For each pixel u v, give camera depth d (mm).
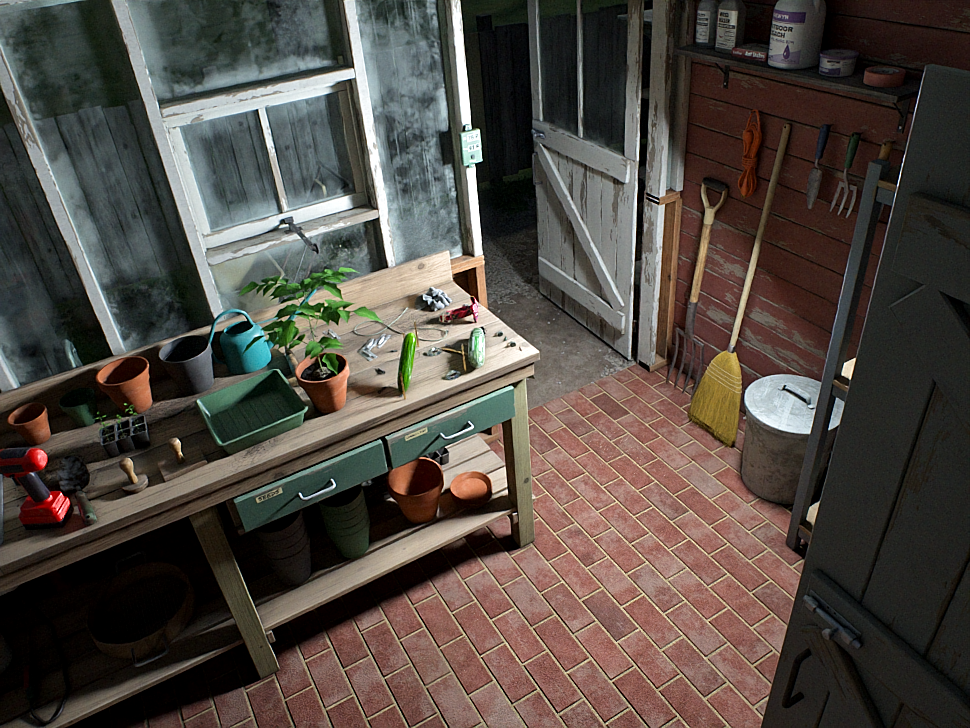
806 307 2889
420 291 2774
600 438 3366
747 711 2251
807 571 1379
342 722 2324
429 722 2302
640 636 2501
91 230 4692
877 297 1045
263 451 2069
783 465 2828
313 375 2157
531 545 2879
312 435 2112
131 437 2090
